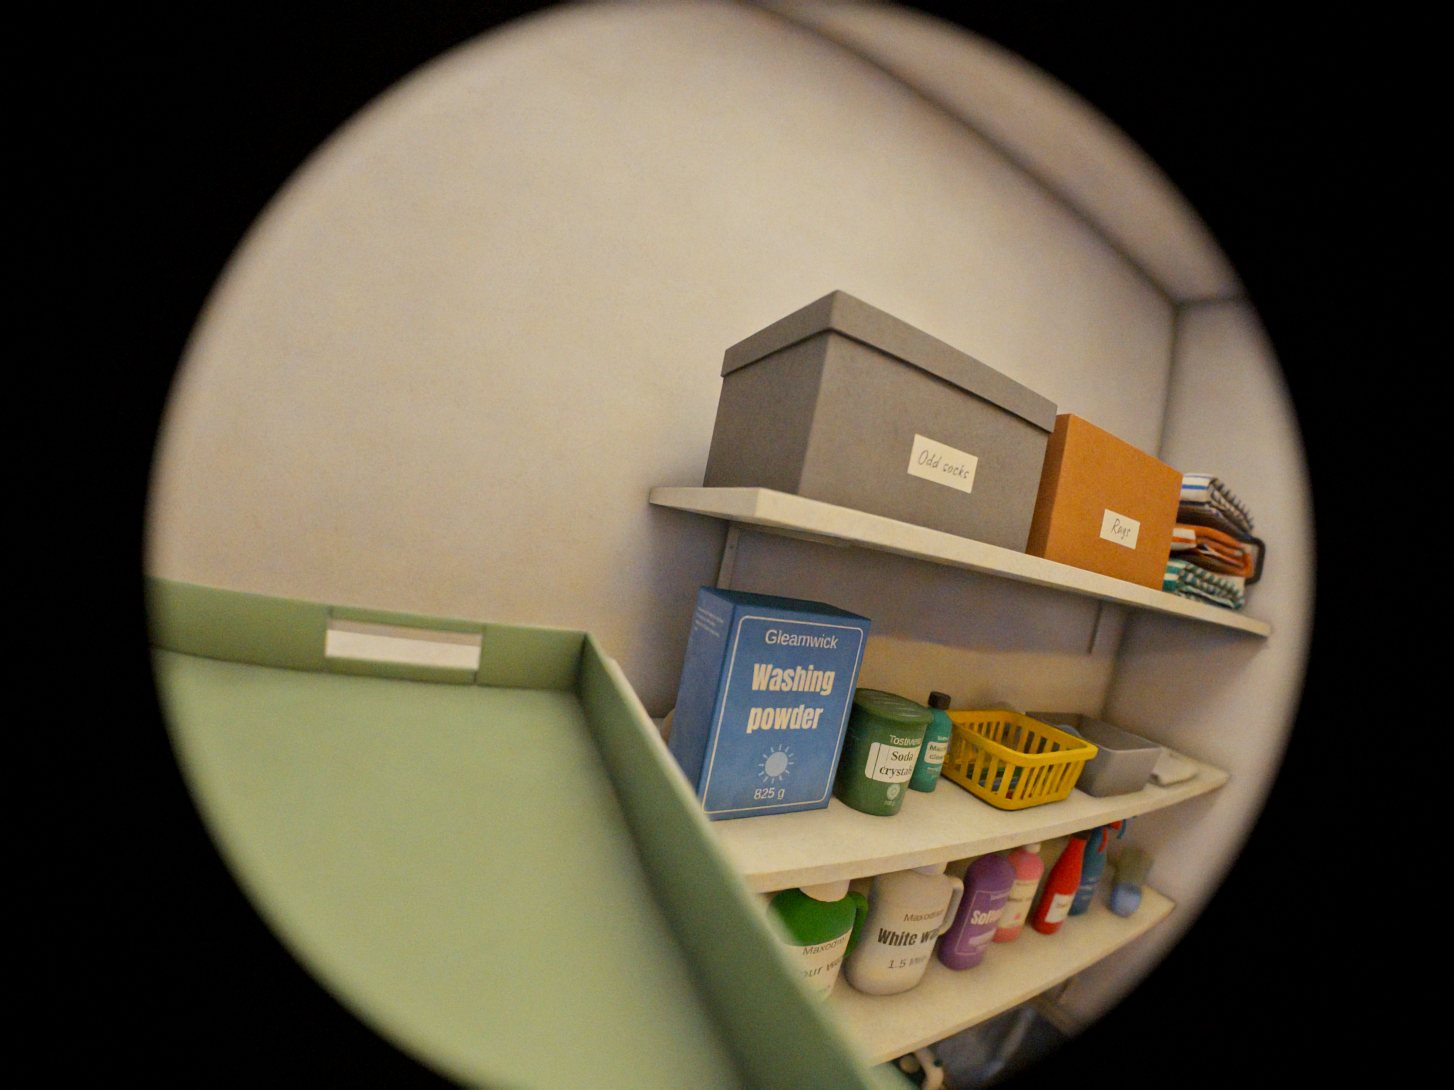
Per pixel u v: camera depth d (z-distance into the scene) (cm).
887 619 86.3
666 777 17.9
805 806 54.3
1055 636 105.8
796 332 43.4
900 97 73.2
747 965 11.6
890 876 66.5
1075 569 53.4
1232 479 97.8
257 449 49.4
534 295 58.4
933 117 76.1
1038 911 82.9
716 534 72.0
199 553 48.1
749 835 48.0
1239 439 96.7
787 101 66.3
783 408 44.3
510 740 26.2
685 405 67.6
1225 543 75.3
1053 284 91.7
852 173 71.9
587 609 66.5
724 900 13.0
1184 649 103.5
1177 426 110.5
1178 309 110.7
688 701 52.1
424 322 54.3
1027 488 52.0
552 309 59.5
